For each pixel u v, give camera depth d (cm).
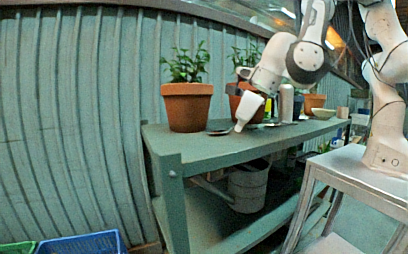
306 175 46.8
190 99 42.0
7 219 31.6
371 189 25.7
